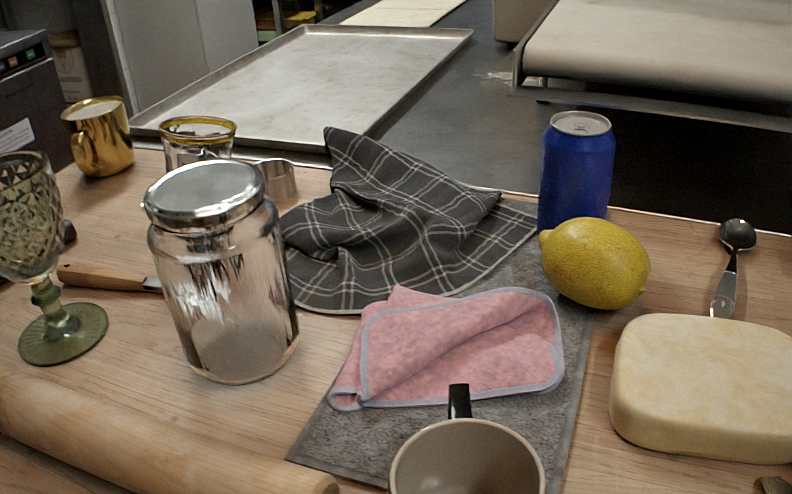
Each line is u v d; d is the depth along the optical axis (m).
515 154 0.778
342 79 1.066
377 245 0.602
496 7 1.126
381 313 0.495
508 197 0.688
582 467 0.389
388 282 0.565
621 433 0.402
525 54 0.711
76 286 0.600
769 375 0.397
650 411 0.383
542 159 0.555
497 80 1.016
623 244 0.473
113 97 0.815
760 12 0.855
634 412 0.388
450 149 0.801
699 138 0.793
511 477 0.341
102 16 2.869
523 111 0.897
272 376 0.481
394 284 0.561
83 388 0.478
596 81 0.698
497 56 1.131
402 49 1.199
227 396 0.465
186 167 0.442
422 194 0.659
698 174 0.709
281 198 0.717
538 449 0.400
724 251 0.575
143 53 3.022
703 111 0.614
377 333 0.478
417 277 0.560
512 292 0.487
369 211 0.664
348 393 0.446
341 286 0.552
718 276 0.544
